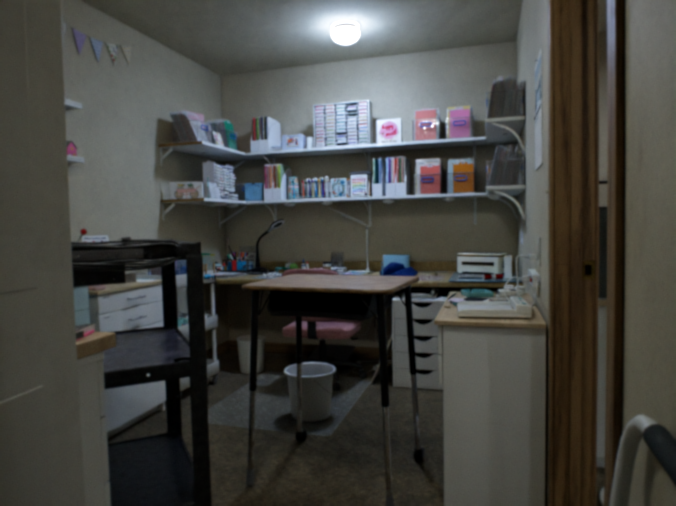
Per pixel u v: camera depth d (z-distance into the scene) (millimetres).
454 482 1879
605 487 843
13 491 569
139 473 1878
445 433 1878
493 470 1835
